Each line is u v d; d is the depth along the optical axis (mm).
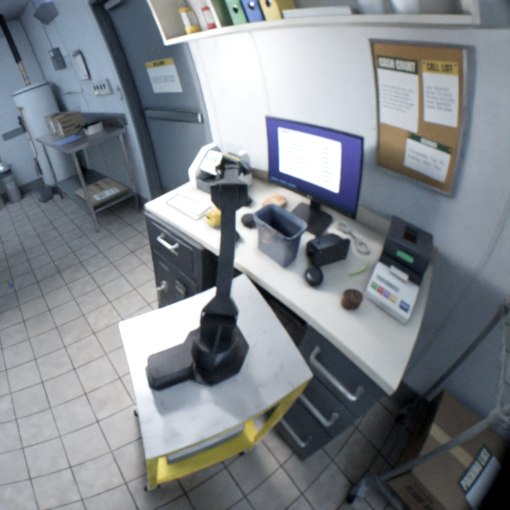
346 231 526
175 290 1298
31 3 3053
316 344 427
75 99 3447
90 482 845
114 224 2862
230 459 622
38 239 3195
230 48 955
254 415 362
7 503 831
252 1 513
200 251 997
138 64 1984
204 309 552
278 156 799
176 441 419
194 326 691
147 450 434
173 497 604
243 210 1003
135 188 2759
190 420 450
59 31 2809
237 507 387
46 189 4028
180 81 1614
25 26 3768
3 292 2541
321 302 446
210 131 1434
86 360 1569
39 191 4199
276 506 269
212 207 1133
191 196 1293
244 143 1190
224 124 1292
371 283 306
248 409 382
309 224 688
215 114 1328
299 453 382
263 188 1053
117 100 2447
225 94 1170
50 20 2786
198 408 467
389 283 238
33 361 1712
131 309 1794
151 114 2083
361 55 272
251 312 611
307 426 389
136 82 2156
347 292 368
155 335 734
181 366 553
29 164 4616
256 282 702
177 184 2256
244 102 1057
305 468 317
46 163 4071
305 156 647
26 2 3131
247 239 852
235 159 698
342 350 300
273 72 772
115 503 694
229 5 625
